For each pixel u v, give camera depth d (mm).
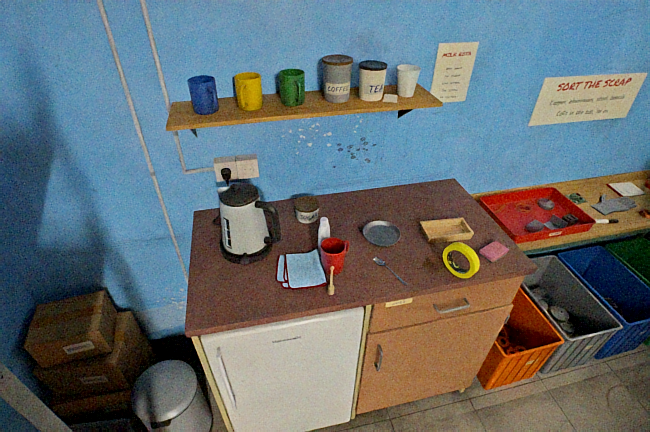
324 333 1129
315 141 1332
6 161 1130
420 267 1165
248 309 1036
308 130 1299
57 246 1361
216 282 1115
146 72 1069
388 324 1190
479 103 1383
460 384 1625
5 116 1051
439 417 1647
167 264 1532
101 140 1160
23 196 1213
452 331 1309
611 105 1522
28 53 970
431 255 1208
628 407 1661
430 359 1406
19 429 1285
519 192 1670
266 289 1094
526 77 1357
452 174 1571
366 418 1647
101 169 1218
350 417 1651
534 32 1253
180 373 1420
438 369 1477
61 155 1159
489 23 1200
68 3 924
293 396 1338
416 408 1681
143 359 1634
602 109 1525
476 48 1241
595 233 1521
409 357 1358
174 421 1337
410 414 1660
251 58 1111
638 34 1343
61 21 944
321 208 1410
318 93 1189
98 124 1128
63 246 1367
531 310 1755
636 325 1677
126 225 1373
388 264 1176
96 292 1470
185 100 1143
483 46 1246
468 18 1176
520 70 1333
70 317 1371
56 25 947
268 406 1345
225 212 1093
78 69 1023
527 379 1784
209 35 1047
